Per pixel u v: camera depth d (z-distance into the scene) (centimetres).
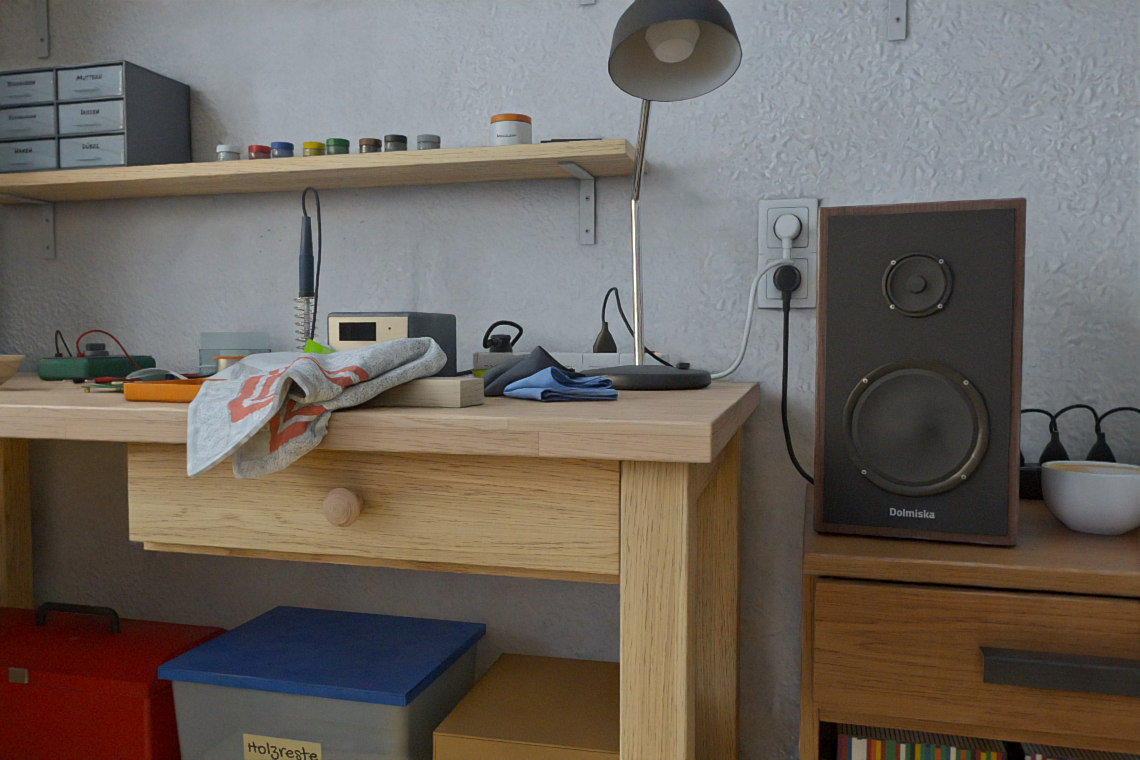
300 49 147.4
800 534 130.7
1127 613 79.0
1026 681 79.0
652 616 74.7
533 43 137.3
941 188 123.5
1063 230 119.9
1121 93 117.3
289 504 83.9
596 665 129.7
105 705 124.9
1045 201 120.2
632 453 71.1
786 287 125.8
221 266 153.3
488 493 78.7
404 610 147.7
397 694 109.4
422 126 142.6
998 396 86.9
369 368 80.6
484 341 127.5
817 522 94.0
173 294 156.1
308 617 138.8
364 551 82.1
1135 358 118.4
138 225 157.2
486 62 139.3
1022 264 86.0
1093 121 118.3
